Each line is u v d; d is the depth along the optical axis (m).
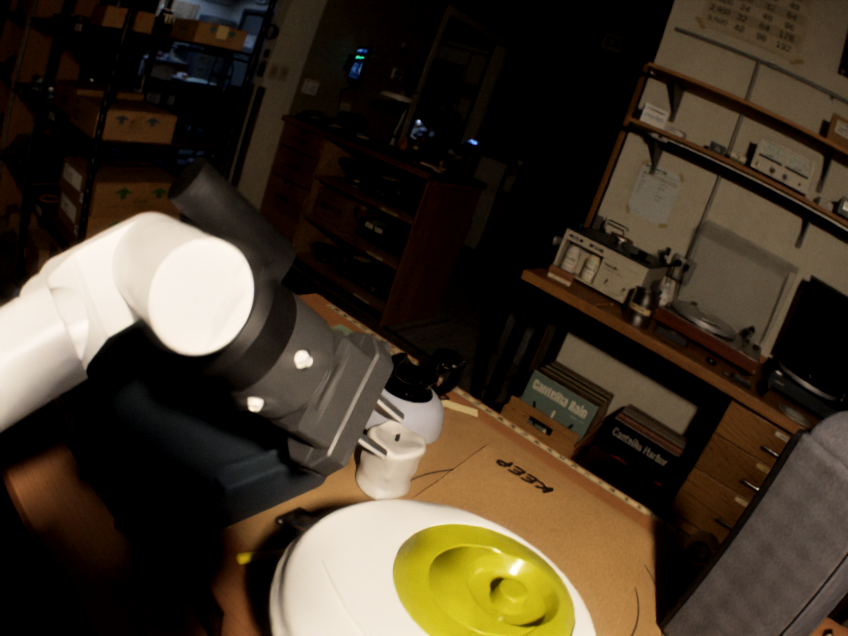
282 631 0.315
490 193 5.898
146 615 0.407
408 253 3.305
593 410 2.267
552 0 4.964
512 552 0.444
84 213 1.649
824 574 0.423
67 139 2.586
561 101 5.930
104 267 0.337
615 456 2.223
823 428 0.481
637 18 4.366
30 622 0.986
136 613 0.403
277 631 0.316
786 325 2.147
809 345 2.091
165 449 0.610
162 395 0.698
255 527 0.565
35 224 2.657
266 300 0.360
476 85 6.364
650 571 0.705
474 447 0.871
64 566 0.406
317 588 0.346
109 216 1.780
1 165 2.492
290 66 3.540
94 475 0.493
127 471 0.430
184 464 0.602
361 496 0.677
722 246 2.279
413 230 3.234
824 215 1.821
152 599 0.426
